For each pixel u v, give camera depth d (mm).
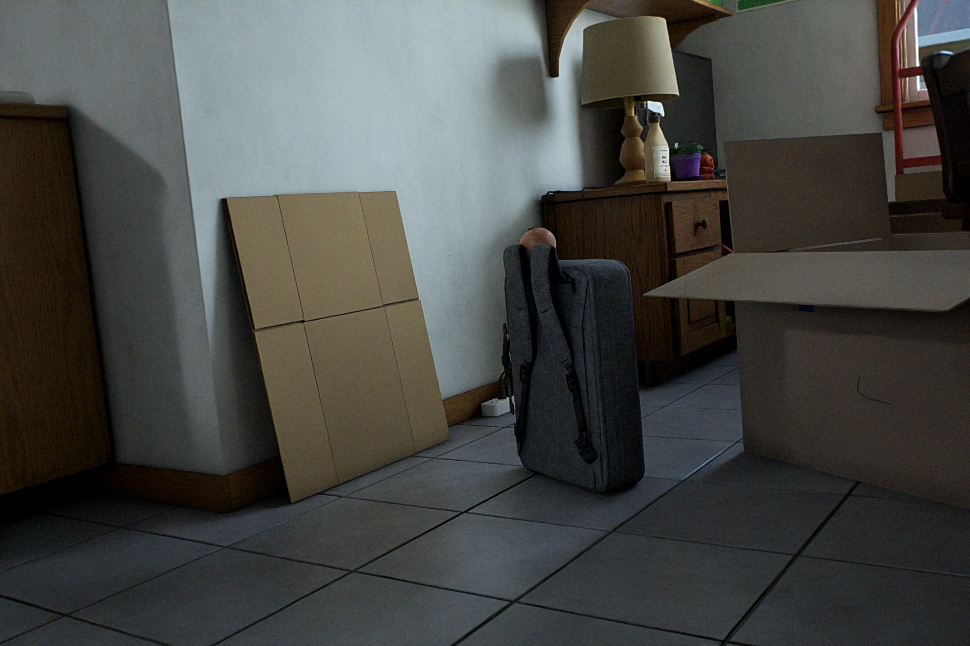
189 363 1894
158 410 1975
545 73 2946
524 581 1386
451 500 1824
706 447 2044
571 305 1768
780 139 1999
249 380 1938
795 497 1655
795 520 1539
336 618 1314
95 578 1566
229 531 1755
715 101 3740
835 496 1640
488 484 1911
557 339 1778
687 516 1607
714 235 2954
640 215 2716
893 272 1468
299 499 1910
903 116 3347
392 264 2265
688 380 2830
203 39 1854
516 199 2796
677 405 2494
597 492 1790
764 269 1733
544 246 1758
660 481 1824
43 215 1946
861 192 2105
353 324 2122
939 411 1542
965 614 1154
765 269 1731
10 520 1975
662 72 2751
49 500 2102
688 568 1378
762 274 1704
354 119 2213
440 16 2498
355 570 1501
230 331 1899
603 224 2788
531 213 2865
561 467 1862
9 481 1879
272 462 1970
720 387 2681
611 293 1734
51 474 1952
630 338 1766
